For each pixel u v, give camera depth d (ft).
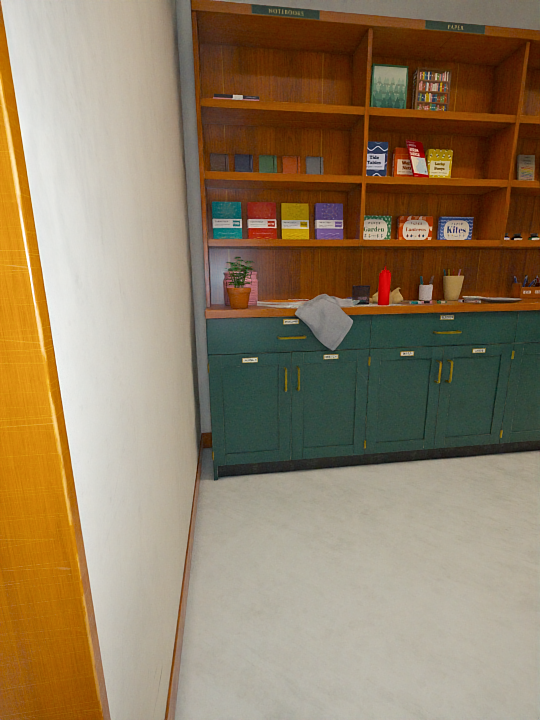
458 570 4.096
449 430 6.338
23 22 0.994
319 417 5.928
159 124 3.357
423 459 6.567
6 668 1.192
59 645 1.200
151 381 2.511
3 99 0.846
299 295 6.630
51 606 1.163
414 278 6.864
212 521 4.968
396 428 6.179
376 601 3.716
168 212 3.715
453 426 6.331
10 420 1.012
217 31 5.266
